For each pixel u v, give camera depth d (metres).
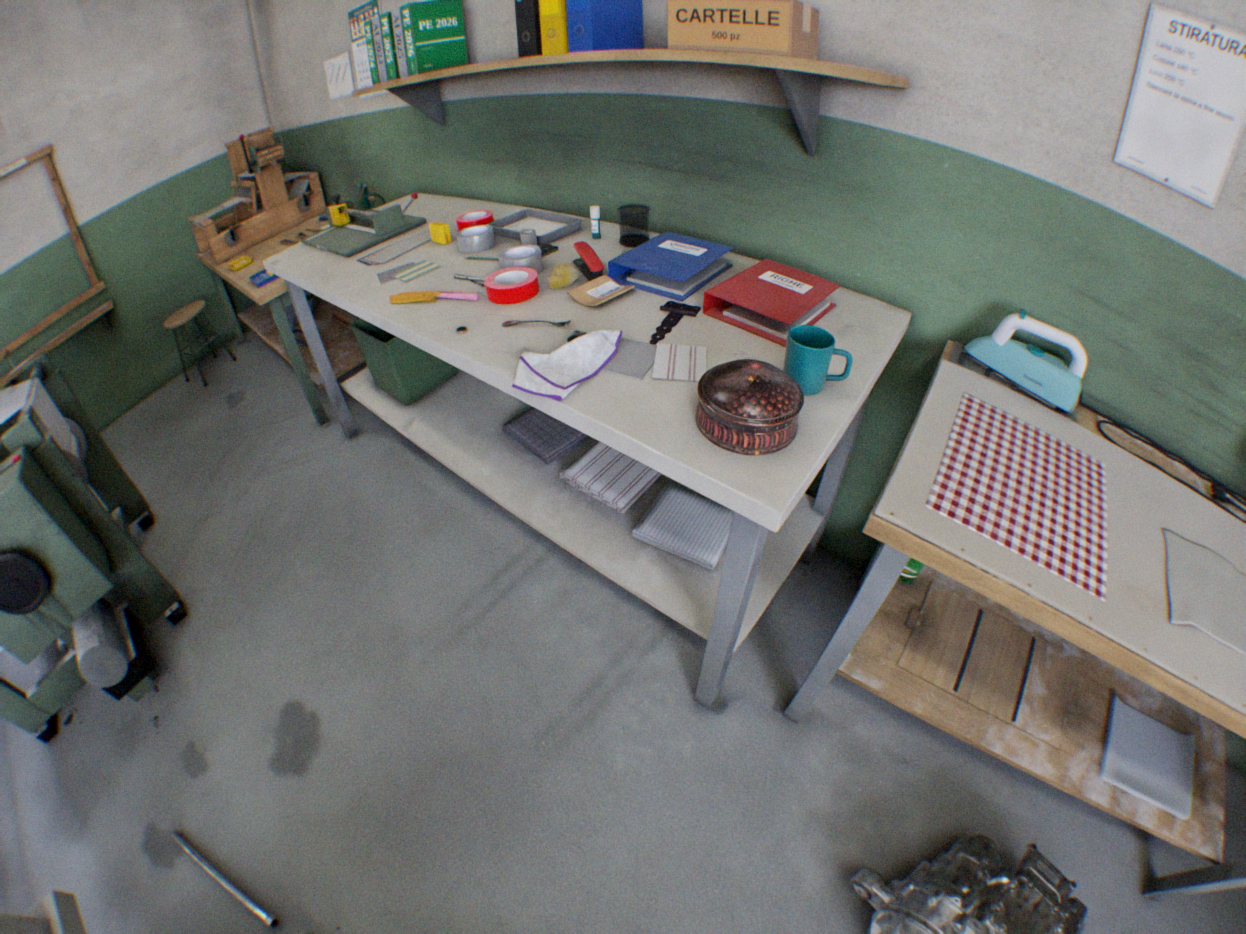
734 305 1.059
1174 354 0.669
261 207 2.424
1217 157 0.426
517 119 1.458
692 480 0.750
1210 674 0.409
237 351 2.956
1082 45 0.497
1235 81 0.337
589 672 1.437
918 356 1.134
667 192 1.319
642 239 1.372
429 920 0.905
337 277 1.348
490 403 1.936
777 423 0.715
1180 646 0.454
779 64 0.715
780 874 0.990
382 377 1.943
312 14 1.682
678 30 0.807
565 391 0.863
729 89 1.027
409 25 1.153
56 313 1.867
